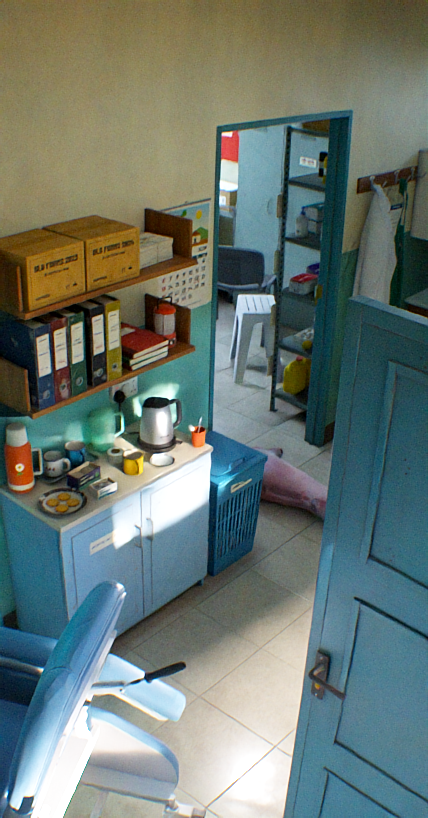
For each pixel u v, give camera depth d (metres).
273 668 3.523
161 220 3.337
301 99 3.901
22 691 2.613
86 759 2.550
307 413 5.183
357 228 4.681
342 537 1.977
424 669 1.918
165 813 2.681
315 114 4.020
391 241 4.701
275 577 4.079
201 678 3.461
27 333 2.826
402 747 2.062
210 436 4.132
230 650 3.618
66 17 2.749
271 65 3.652
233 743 3.146
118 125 3.118
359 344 1.754
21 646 2.594
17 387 2.928
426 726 1.973
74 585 3.247
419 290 5.549
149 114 3.216
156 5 3.029
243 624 3.772
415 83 4.643
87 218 3.114
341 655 2.118
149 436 3.531
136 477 3.384
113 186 3.213
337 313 4.825
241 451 4.013
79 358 3.002
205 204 3.651
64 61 2.818
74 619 2.063
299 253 6.552
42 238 2.872
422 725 1.982
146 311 3.589
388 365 1.707
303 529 4.443
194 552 3.810
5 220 2.886
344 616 2.062
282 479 4.549
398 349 1.685
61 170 2.993
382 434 1.778
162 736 3.169
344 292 4.806
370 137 4.470
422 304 5.332
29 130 2.821
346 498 1.927
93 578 3.318
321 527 4.460
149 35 3.062
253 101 3.649
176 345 3.477
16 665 2.730
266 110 3.737
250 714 3.285
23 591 3.475
